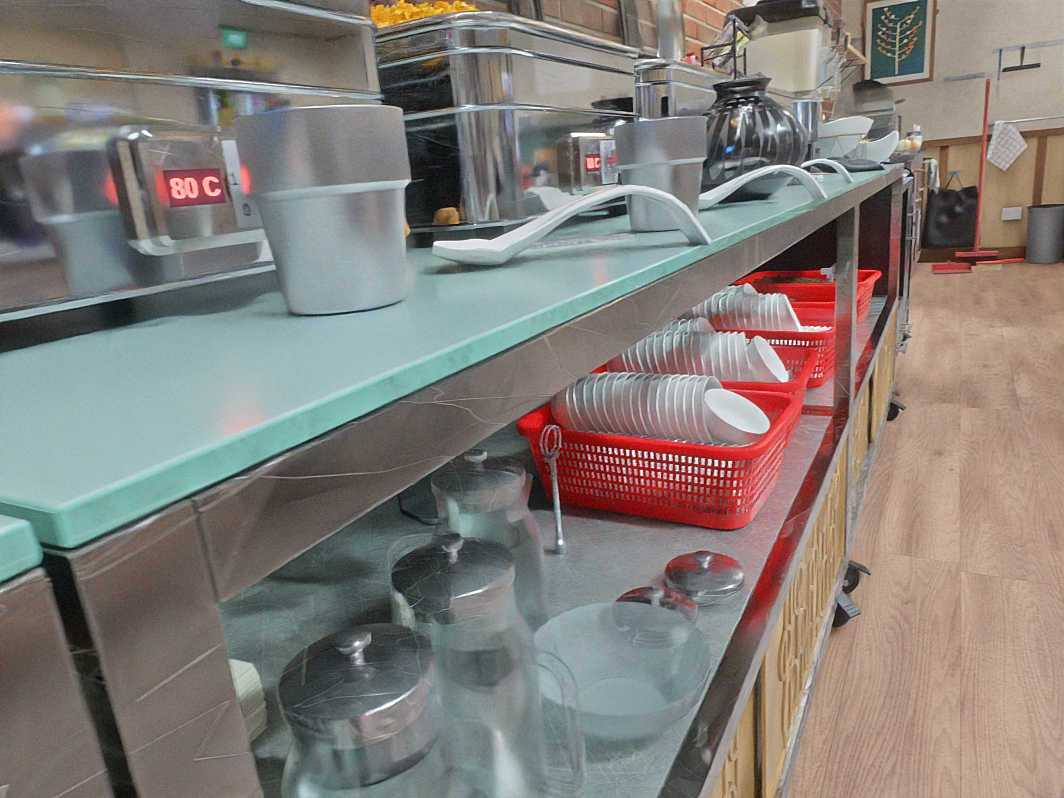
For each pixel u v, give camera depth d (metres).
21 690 0.144
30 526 0.146
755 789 0.935
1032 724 1.206
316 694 0.419
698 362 1.327
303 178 0.333
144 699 0.167
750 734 0.890
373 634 0.467
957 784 1.107
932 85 5.652
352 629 0.446
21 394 0.254
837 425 1.375
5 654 0.142
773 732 0.937
